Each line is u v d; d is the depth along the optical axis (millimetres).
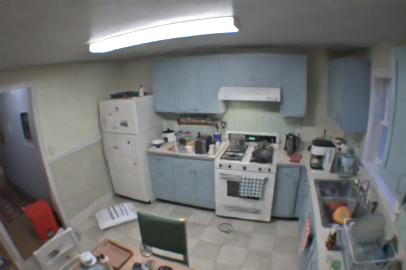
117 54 2606
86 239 2353
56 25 813
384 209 1168
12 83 1621
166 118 3530
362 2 596
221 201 2807
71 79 2507
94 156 3049
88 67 2777
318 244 1141
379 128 1611
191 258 2180
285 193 2560
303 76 2369
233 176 2578
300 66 2355
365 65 1606
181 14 1073
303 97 2439
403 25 663
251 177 2499
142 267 1116
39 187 2646
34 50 1177
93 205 2981
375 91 1552
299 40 1918
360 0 583
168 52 3130
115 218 2704
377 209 1284
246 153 2870
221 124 3166
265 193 2562
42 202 2369
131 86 3604
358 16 793
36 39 925
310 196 1912
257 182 2487
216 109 2867
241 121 3123
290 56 2359
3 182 3526
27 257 1732
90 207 2915
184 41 2124
